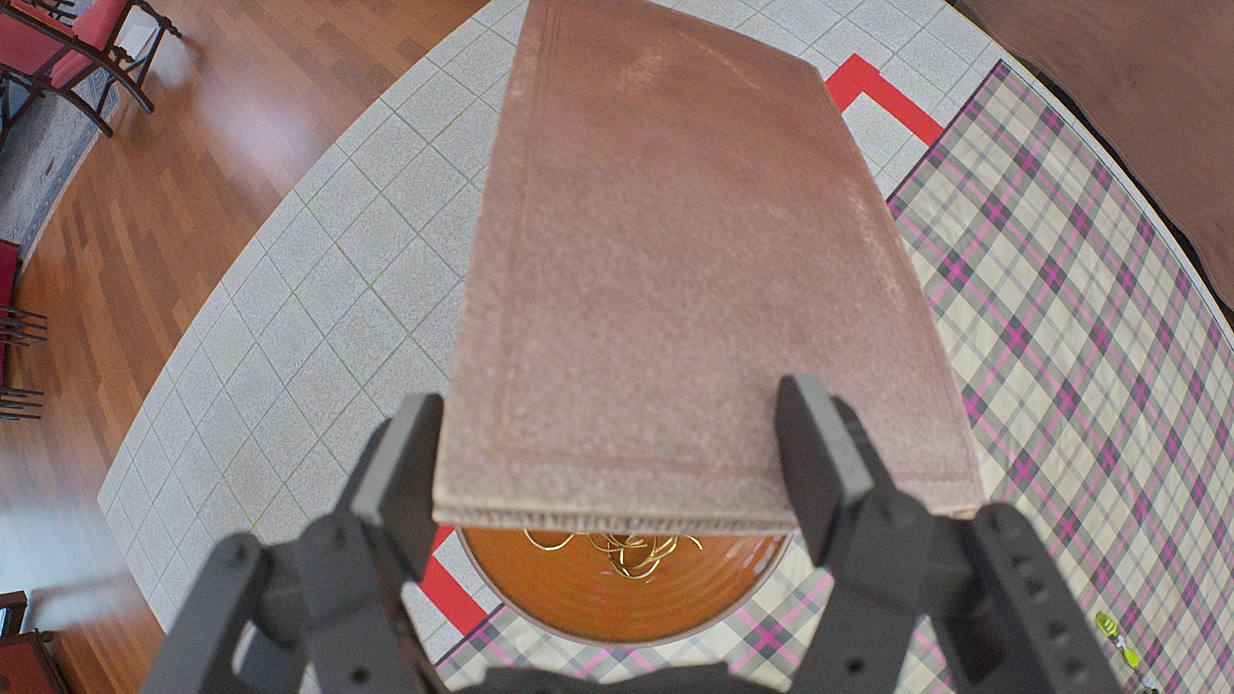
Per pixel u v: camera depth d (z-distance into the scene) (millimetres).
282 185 1469
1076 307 426
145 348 1452
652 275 129
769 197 165
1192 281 409
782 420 112
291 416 485
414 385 476
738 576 357
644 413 109
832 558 85
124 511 494
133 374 1445
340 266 502
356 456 472
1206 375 391
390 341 485
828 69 486
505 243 119
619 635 351
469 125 511
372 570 69
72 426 1462
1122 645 350
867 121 474
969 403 426
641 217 138
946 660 70
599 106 159
